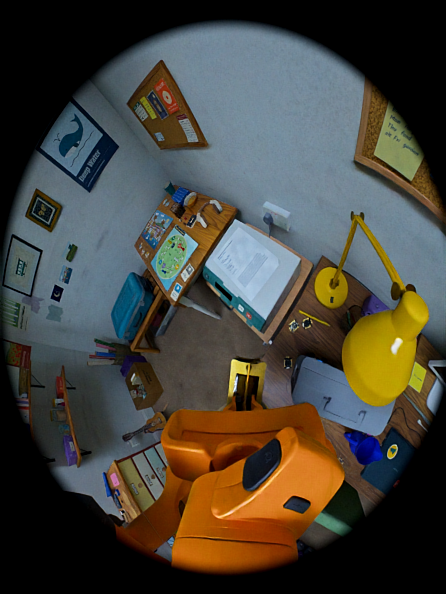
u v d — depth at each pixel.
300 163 0.382
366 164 0.212
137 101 0.482
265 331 0.766
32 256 0.617
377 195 0.250
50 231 0.689
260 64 0.185
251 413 0.173
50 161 0.469
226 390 1.367
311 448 0.061
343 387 0.301
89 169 0.750
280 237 0.870
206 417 0.174
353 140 0.205
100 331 1.503
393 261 0.326
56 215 0.684
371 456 0.270
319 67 0.126
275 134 0.353
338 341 0.516
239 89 0.277
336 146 0.251
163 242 1.120
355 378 0.166
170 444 0.122
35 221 0.548
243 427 0.153
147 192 1.253
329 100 0.173
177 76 0.300
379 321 0.148
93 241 1.064
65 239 0.837
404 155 0.121
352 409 0.276
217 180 0.835
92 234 1.029
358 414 0.269
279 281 0.640
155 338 1.873
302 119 0.257
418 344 0.286
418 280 0.260
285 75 0.182
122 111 0.626
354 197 0.319
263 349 1.333
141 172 1.104
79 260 1.019
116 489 0.534
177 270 0.972
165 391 1.627
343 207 0.379
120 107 0.587
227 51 0.180
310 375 0.346
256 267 0.698
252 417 0.166
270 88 0.232
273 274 0.658
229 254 0.773
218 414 0.179
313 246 0.680
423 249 0.199
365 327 0.172
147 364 1.754
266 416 0.164
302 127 0.277
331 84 0.141
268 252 0.691
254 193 0.704
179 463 0.119
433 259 0.179
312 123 0.248
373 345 0.146
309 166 0.366
